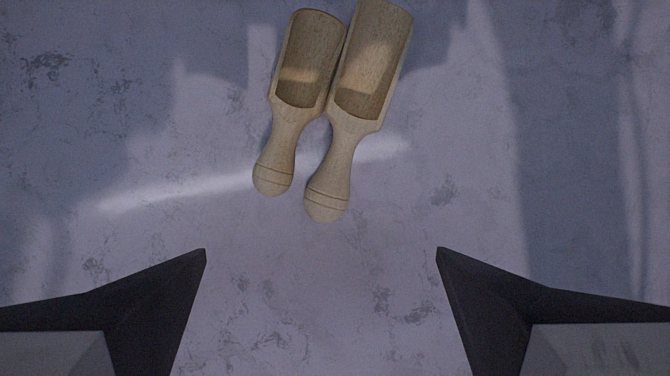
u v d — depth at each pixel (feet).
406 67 0.743
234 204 0.726
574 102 0.786
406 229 0.766
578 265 0.813
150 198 0.709
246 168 0.724
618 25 0.785
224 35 0.703
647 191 0.819
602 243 0.816
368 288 0.766
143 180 0.705
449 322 0.791
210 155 0.715
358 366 0.776
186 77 0.701
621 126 0.802
